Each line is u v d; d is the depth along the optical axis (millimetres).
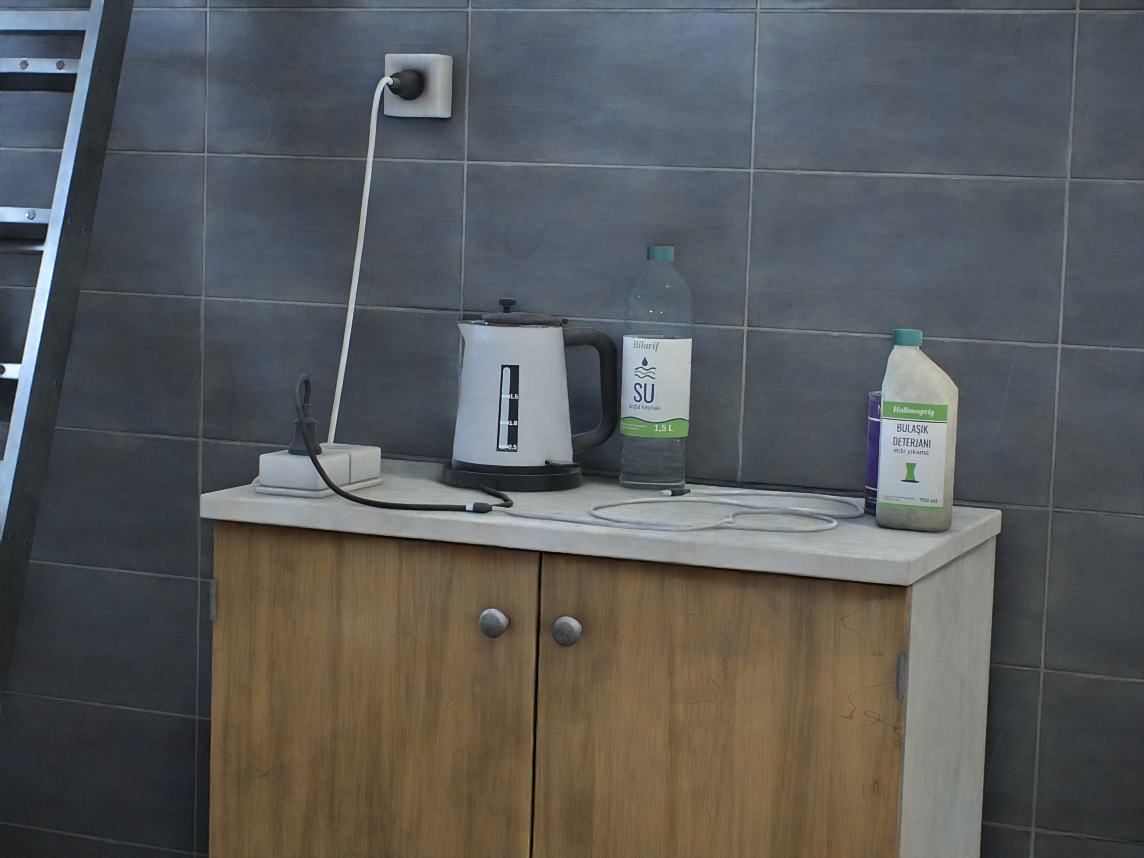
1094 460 2959
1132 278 2922
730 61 3097
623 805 2738
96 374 3515
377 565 2835
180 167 3429
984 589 2952
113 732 3557
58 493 3559
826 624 2625
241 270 3405
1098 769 2991
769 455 3123
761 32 3078
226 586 2918
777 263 3096
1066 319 2958
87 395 3524
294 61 3343
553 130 3201
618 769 2737
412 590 2820
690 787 2704
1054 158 2947
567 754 2760
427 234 3287
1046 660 3004
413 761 2839
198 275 3433
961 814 2919
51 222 3126
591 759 2749
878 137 3030
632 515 2829
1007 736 3032
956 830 2899
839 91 3044
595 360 3206
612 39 3157
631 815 2736
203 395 3447
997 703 3033
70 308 3145
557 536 2716
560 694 2757
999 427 3002
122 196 3471
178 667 3503
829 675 2629
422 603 2816
